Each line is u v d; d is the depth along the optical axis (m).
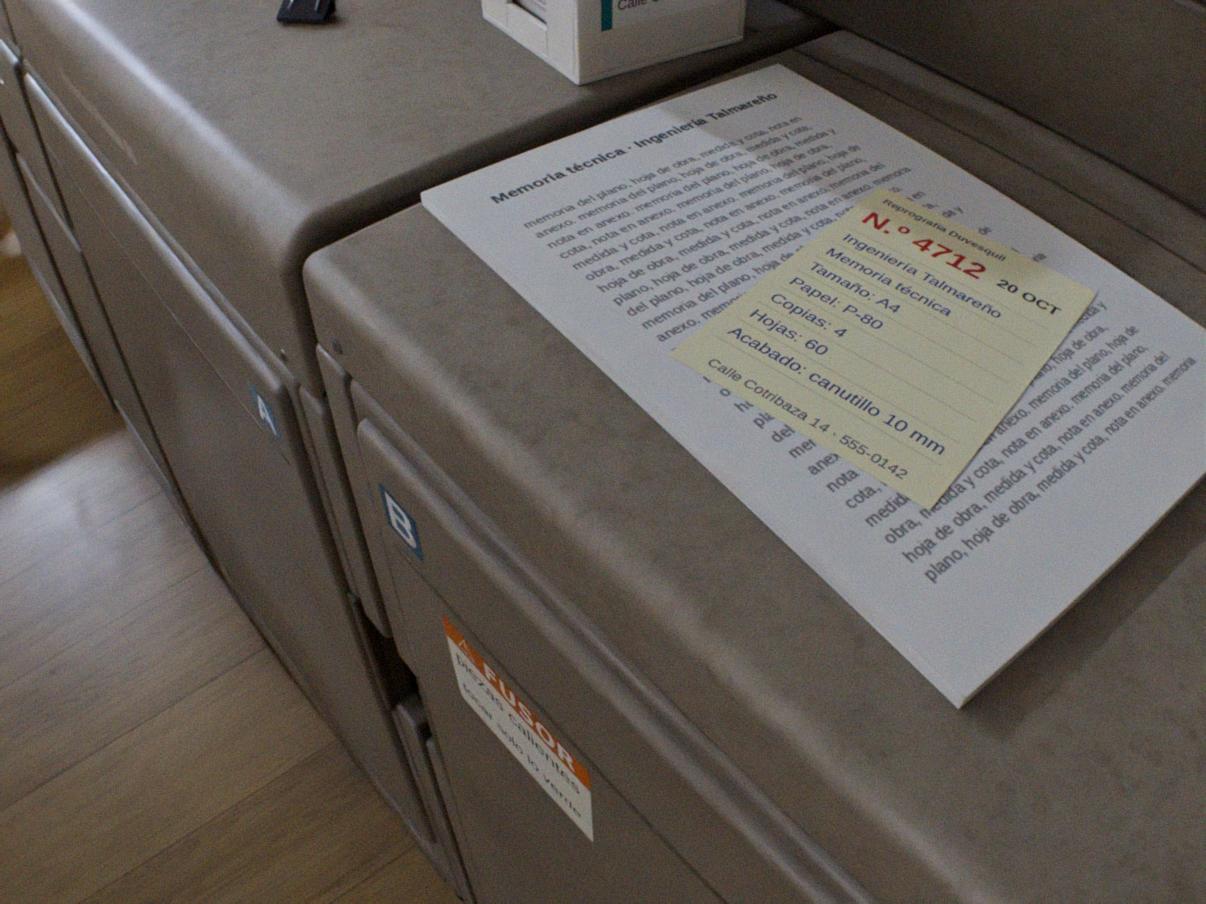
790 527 0.306
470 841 0.760
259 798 1.271
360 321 0.389
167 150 0.511
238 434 0.680
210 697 1.374
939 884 0.243
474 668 0.469
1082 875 0.233
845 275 0.387
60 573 1.518
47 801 1.254
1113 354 0.357
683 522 0.316
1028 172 0.454
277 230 0.438
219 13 0.595
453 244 0.415
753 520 0.316
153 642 1.434
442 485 0.398
